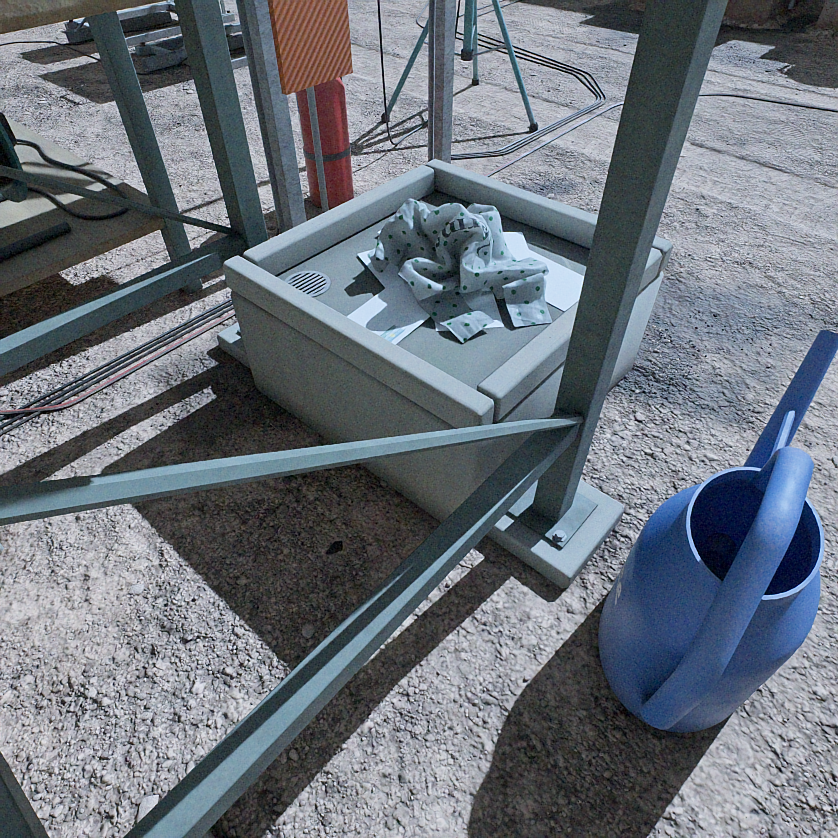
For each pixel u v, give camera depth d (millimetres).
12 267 982
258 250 866
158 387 1024
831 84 2082
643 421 952
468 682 673
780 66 2230
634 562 595
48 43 2564
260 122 1164
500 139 1770
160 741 634
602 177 1582
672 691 471
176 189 1559
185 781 406
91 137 1816
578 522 780
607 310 541
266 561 784
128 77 940
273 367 921
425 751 624
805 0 2870
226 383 1029
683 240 1348
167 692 669
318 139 1283
